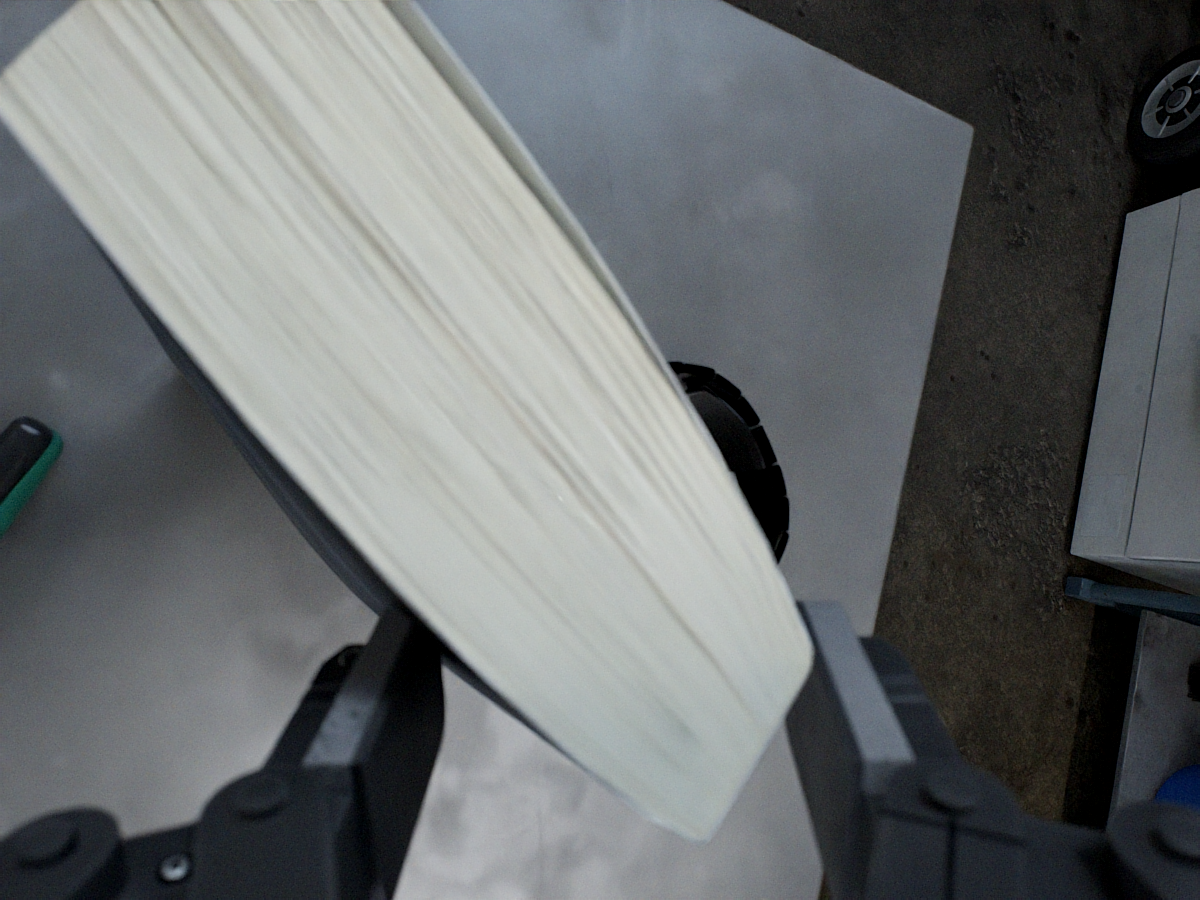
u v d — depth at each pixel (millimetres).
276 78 94
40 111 87
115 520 243
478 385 99
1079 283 1499
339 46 97
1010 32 1490
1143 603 1334
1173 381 1342
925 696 108
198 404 252
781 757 304
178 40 91
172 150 90
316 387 93
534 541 100
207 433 252
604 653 102
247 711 250
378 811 99
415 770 116
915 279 337
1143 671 1336
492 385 100
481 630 97
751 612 108
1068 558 1449
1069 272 1494
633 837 285
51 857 80
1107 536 1372
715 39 316
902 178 338
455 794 267
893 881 75
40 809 232
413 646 117
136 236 89
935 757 97
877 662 116
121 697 240
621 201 299
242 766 249
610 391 104
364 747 97
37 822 86
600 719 101
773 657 109
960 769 88
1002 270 1446
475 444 98
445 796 266
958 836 80
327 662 121
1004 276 1447
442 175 99
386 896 101
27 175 242
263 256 93
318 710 110
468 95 104
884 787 93
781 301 317
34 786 232
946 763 89
